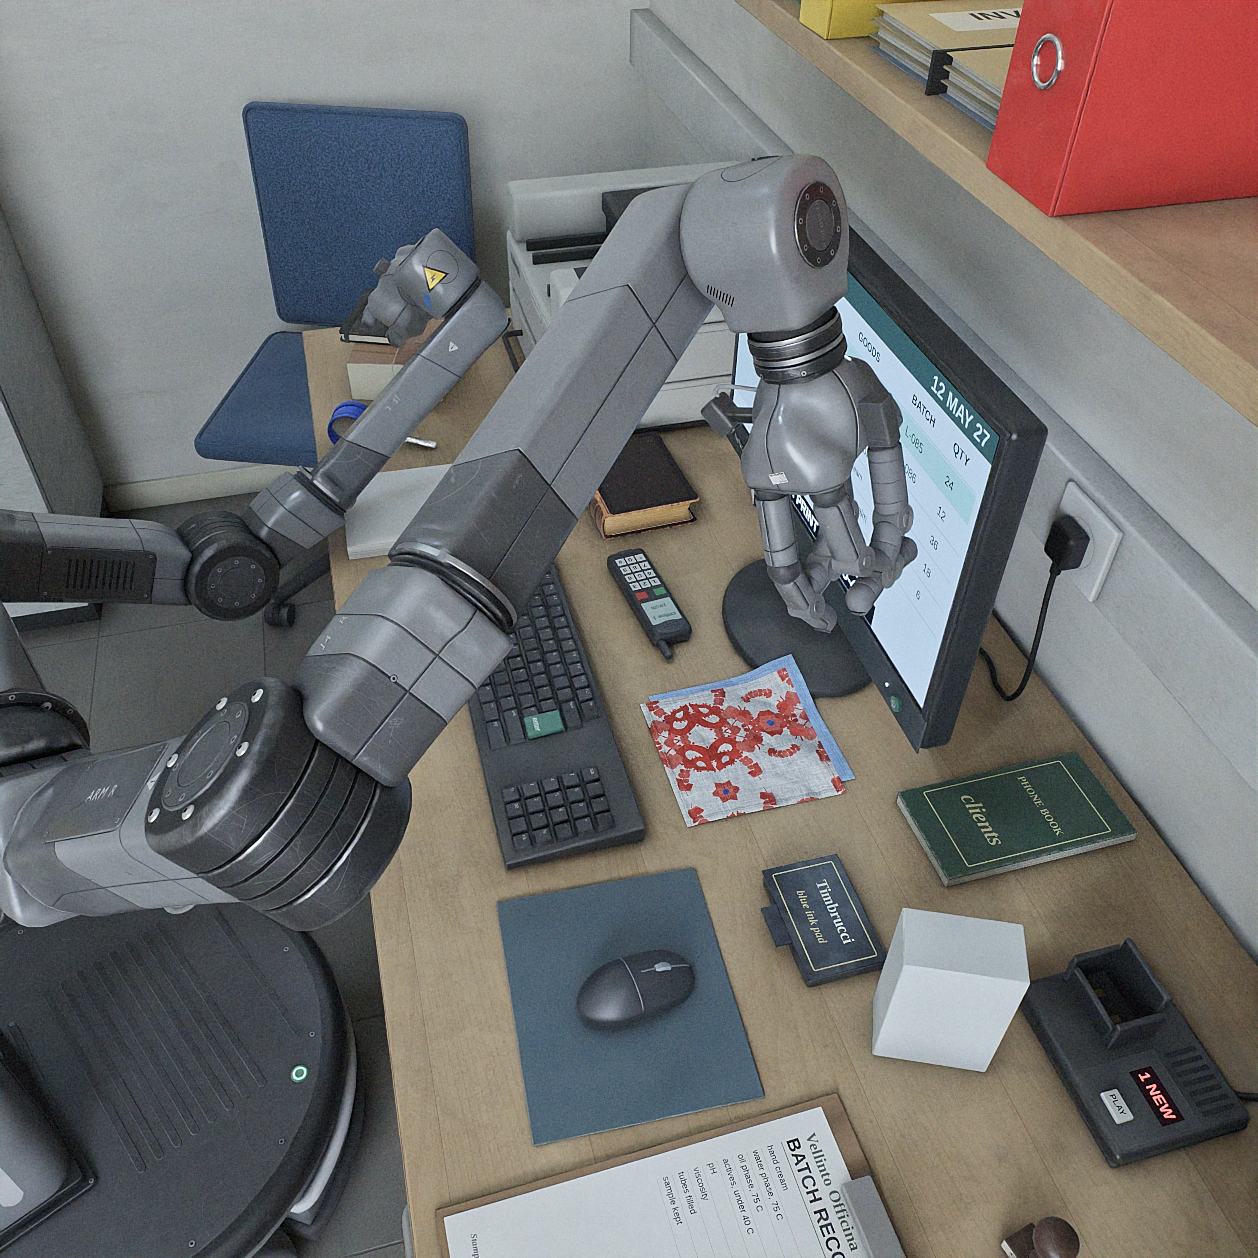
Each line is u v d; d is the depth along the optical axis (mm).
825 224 651
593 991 916
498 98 2250
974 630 936
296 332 2351
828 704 1197
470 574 585
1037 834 1058
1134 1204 830
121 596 1217
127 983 1466
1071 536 1044
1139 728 1104
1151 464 1022
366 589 602
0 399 1927
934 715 1003
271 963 1492
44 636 2320
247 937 1520
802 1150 851
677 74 1992
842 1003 945
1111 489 1047
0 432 1966
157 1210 1265
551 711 1149
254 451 2038
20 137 2074
